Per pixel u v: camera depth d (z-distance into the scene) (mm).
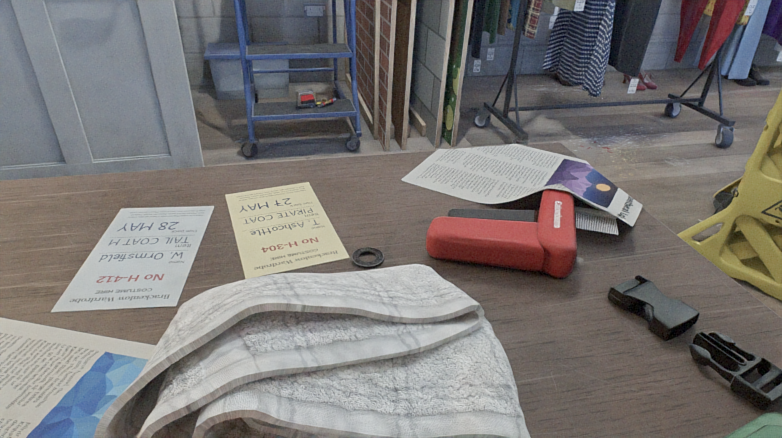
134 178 463
